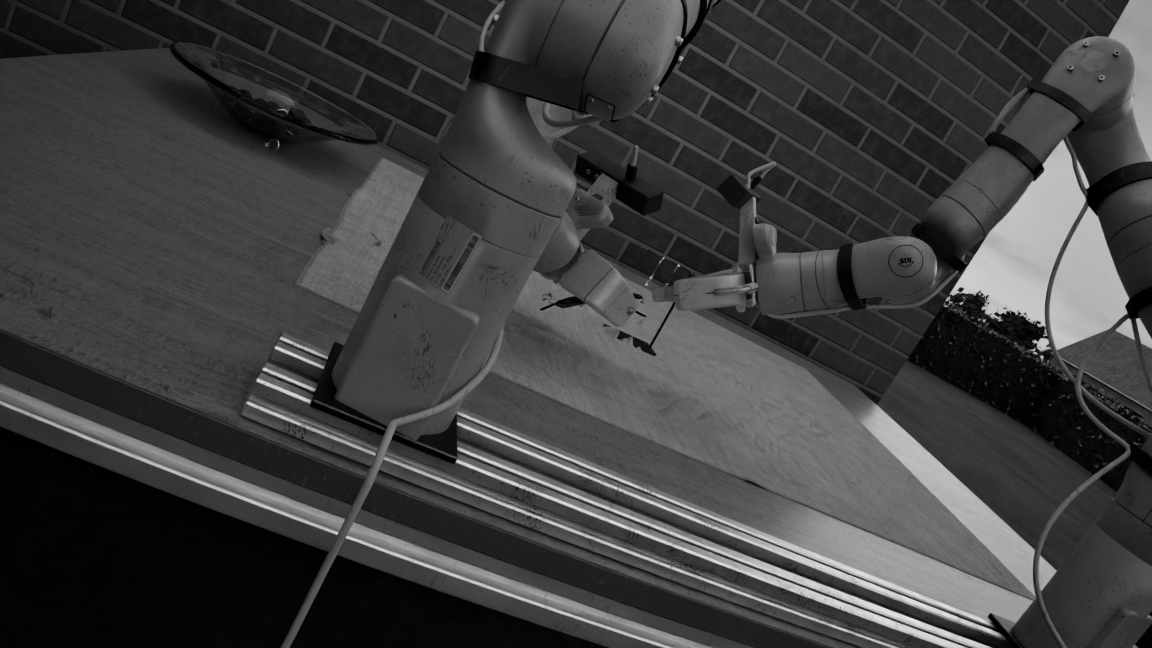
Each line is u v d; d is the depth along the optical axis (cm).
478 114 47.2
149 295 59.1
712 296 89.8
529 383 83.8
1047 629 73.5
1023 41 188.1
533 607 59.0
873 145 191.7
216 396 51.7
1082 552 73.8
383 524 54.8
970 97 191.1
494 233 49.0
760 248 93.8
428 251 49.6
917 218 200.3
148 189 78.5
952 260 89.8
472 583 57.5
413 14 166.1
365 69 168.5
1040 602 70.2
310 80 167.5
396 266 51.0
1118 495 73.3
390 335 50.6
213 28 160.9
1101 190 82.7
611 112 48.8
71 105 89.6
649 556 59.5
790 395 148.2
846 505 101.7
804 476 104.1
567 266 94.3
